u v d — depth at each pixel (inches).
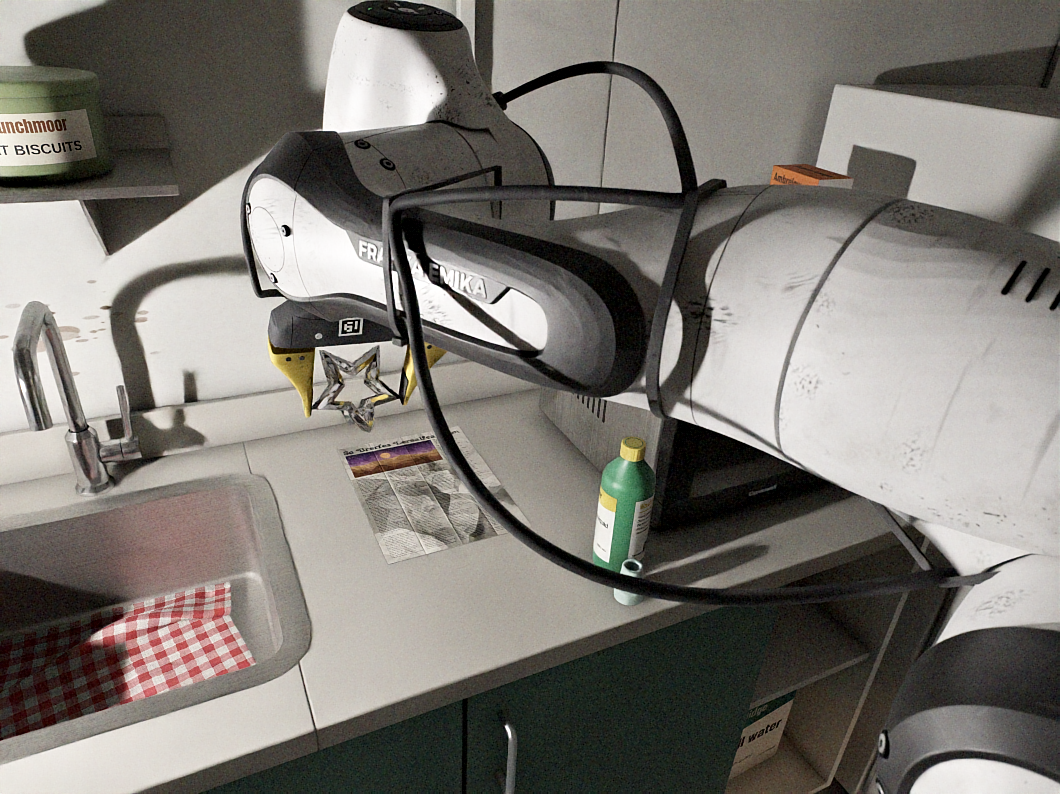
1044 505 8.38
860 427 9.44
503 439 48.98
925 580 10.45
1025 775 7.16
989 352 8.41
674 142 11.66
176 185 31.57
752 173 55.93
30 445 41.45
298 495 42.45
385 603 35.37
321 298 14.83
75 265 38.90
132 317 41.33
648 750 43.54
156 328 42.17
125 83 36.18
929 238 9.32
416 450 47.19
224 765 27.95
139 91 36.59
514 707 35.69
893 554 50.74
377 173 14.38
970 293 8.69
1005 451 8.38
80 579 41.65
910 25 55.98
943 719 7.88
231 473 43.85
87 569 41.55
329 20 38.79
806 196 10.71
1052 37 63.39
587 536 40.59
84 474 40.79
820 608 57.84
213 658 40.38
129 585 43.18
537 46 44.25
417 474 44.86
